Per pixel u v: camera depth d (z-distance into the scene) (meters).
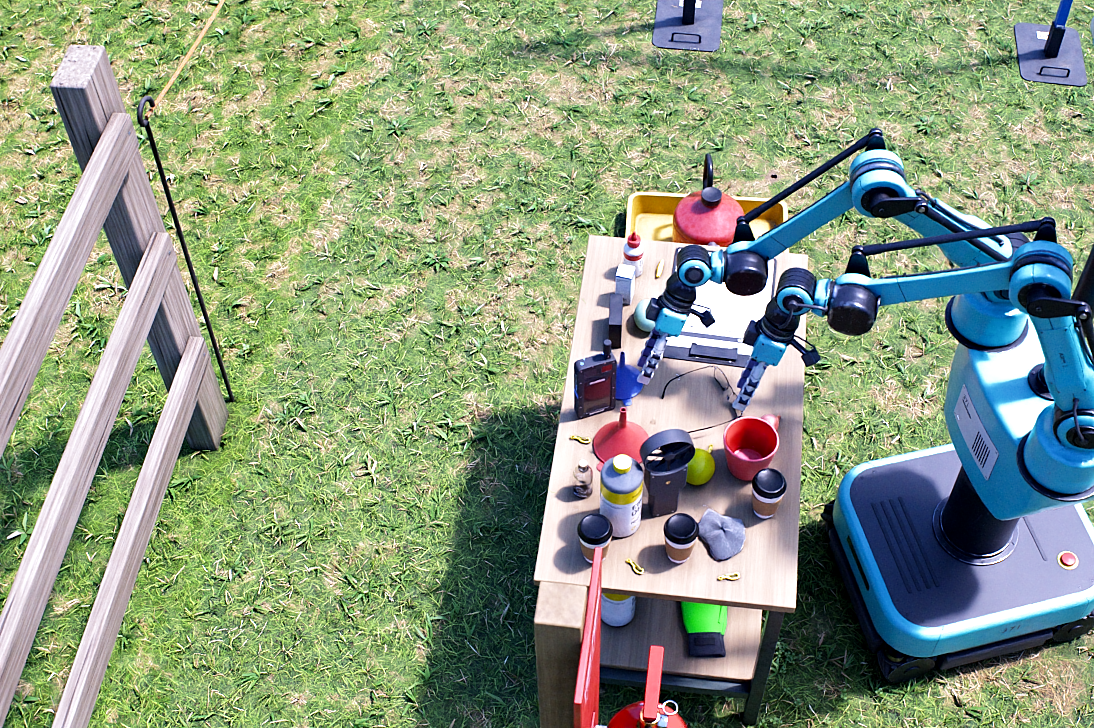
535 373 3.714
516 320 3.825
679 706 3.137
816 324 3.797
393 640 3.249
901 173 2.474
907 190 2.483
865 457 3.534
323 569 3.366
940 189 4.102
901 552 3.089
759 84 4.392
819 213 2.592
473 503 3.473
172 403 3.172
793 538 2.707
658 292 3.091
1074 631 3.156
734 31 4.552
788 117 4.285
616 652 3.025
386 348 3.774
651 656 2.294
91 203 2.587
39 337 2.428
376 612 3.294
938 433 3.574
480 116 4.304
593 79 4.417
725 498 2.766
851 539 3.138
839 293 2.372
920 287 2.340
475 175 4.165
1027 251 2.216
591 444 2.849
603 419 2.886
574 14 4.602
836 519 3.223
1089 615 3.112
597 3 4.651
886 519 3.142
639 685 3.020
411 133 4.282
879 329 3.784
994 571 3.055
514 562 3.367
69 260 2.518
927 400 3.618
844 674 3.159
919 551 3.090
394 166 4.196
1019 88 4.372
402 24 4.604
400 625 3.273
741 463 2.721
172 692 3.174
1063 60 4.447
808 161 4.179
